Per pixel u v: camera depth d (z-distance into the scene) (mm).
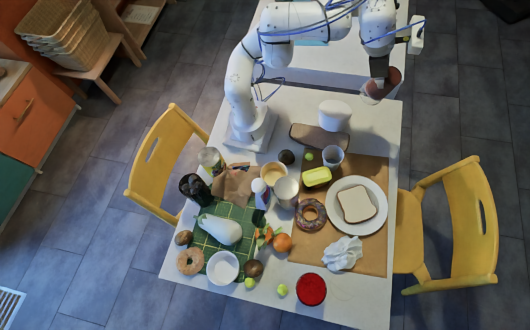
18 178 1801
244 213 975
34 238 1776
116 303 1583
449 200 1097
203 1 2613
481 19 2277
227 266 899
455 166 1057
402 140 1879
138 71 2305
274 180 1010
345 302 843
